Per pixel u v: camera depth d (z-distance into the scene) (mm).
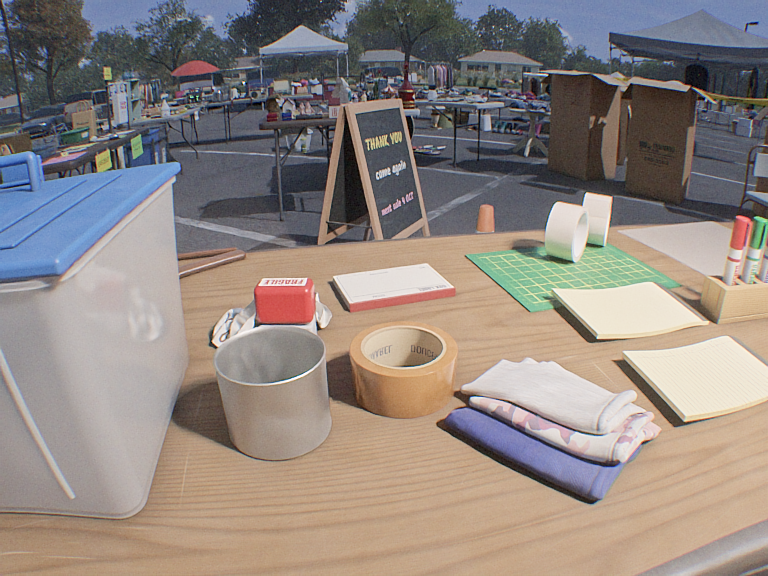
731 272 576
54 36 32853
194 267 779
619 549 294
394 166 2640
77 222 282
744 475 336
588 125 4775
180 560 295
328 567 301
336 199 2607
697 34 7848
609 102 4786
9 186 445
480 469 387
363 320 632
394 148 2649
